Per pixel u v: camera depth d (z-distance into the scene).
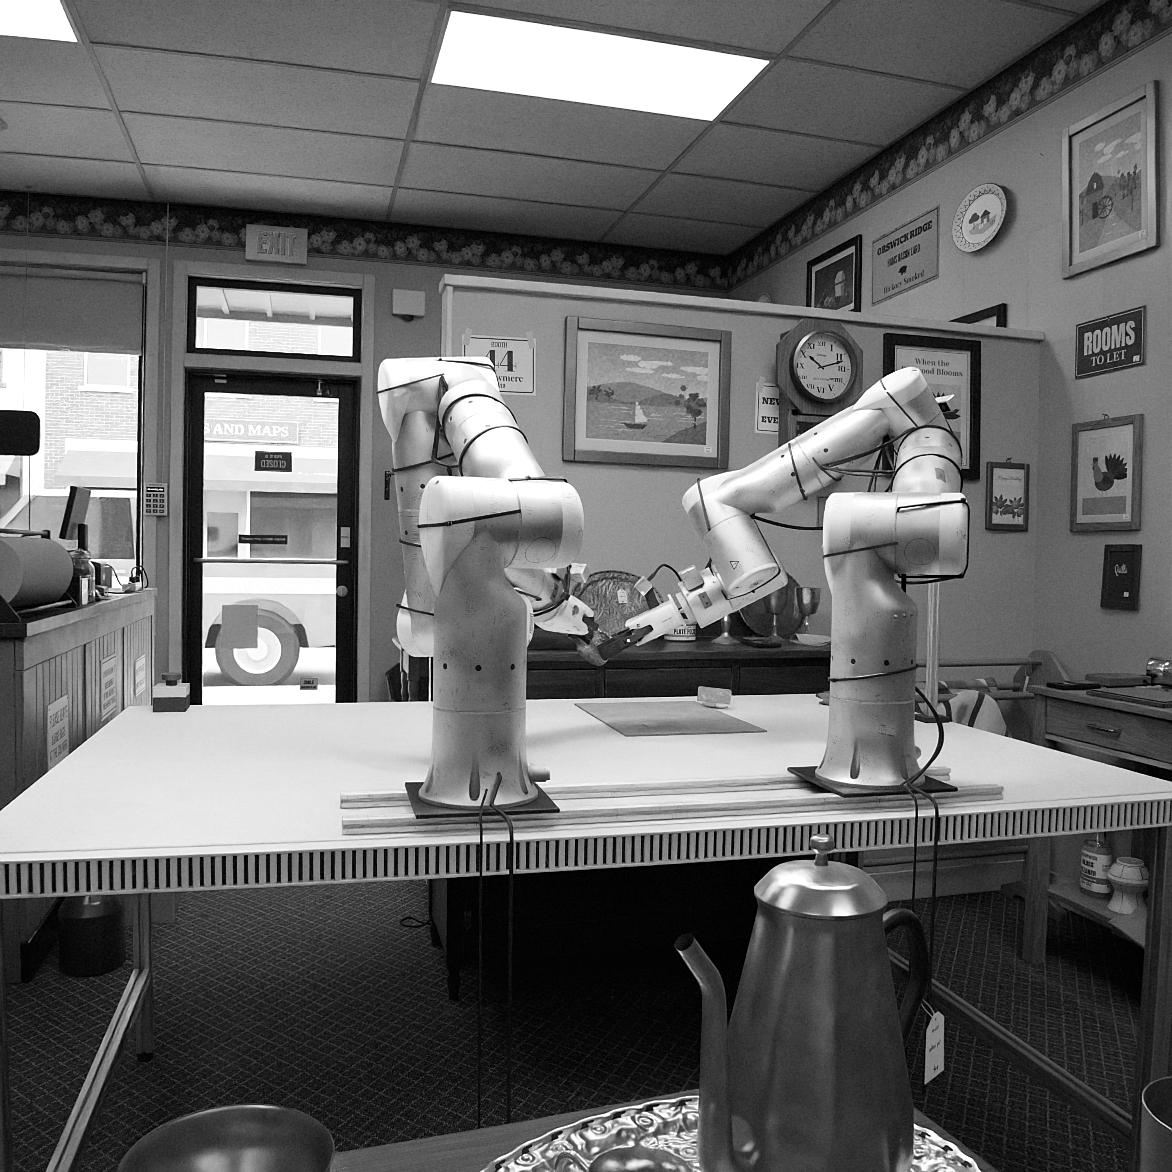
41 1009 2.457
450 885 2.576
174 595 5.366
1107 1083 2.190
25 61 3.700
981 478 3.460
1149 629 3.032
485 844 1.259
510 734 1.330
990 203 3.735
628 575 3.124
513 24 3.435
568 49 3.608
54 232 5.151
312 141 4.497
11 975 2.594
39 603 2.969
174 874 1.167
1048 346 3.465
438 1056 2.301
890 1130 0.579
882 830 1.399
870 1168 0.573
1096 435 3.233
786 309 3.218
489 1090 2.156
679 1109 0.764
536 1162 0.693
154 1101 2.062
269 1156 0.659
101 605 3.524
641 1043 2.384
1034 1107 2.095
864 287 4.638
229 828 1.273
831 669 1.520
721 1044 0.570
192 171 4.861
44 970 2.689
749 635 3.207
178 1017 2.450
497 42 3.563
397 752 1.785
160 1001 2.534
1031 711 3.366
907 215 4.297
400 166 4.781
